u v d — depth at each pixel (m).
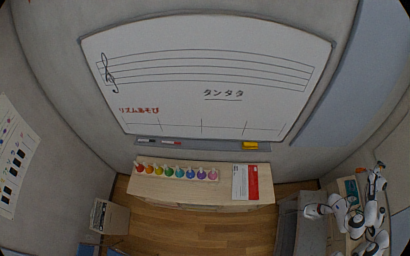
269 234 1.243
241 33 0.385
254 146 0.810
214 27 0.379
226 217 1.434
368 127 0.638
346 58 0.325
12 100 0.291
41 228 0.380
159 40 0.420
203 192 0.962
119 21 0.354
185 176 1.031
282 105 0.611
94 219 0.893
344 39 0.287
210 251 1.170
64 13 0.250
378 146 0.592
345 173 1.052
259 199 0.907
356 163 0.899
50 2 0.167
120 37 0.397
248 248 1.162
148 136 0.888
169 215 1.450
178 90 0.598
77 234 0.765
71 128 0.944
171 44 0.434
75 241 0.697
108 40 0.399
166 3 0.322
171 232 1.314
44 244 0.326
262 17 0.324
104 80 0.552
